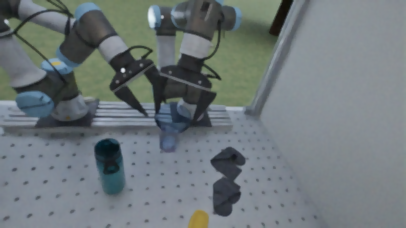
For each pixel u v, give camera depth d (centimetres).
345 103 58.5
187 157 75.6
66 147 69.5
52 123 71.0
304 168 73.5
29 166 61.7
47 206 53.8
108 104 86.1
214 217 59.4
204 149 80.3
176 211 58.8
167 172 68.8
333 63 62.5
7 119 69.6
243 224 59.3
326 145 64.5
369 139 51.9
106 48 45.0
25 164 62.0
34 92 53.6
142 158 71.6
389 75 47.8
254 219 61.1
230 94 285.3
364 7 53.7
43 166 62.5
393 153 46.8
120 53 45.1
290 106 81.3
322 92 66.3
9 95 203.4
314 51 69.8
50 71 62.2
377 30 50.5
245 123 99.0
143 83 267.1
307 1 72.1
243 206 63.9
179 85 73.0
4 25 46.2
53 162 64.2
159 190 63.1
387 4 48.4
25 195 55.0
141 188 62.6
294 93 79.2
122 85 48.3
